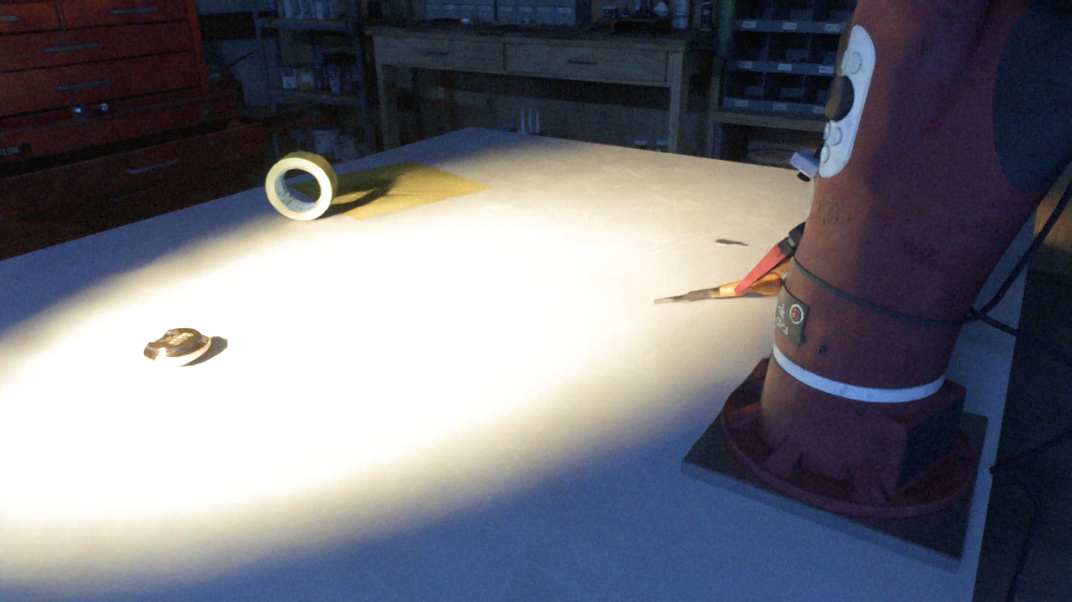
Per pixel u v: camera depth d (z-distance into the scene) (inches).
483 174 60.76
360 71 149.43
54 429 28.10
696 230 47.75
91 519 23.53
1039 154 18.78
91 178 60.14
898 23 19.26
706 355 32.77
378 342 34.22
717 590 20.61
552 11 140.51
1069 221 109.63
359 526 23.10
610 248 44.96
